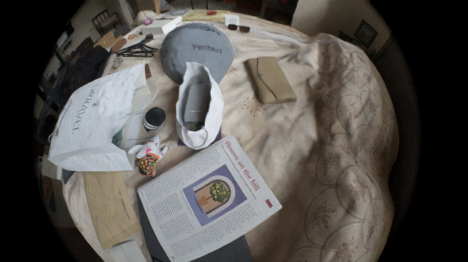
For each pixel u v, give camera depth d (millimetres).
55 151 154
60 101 274
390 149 234
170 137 354
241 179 275
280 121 372
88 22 938
